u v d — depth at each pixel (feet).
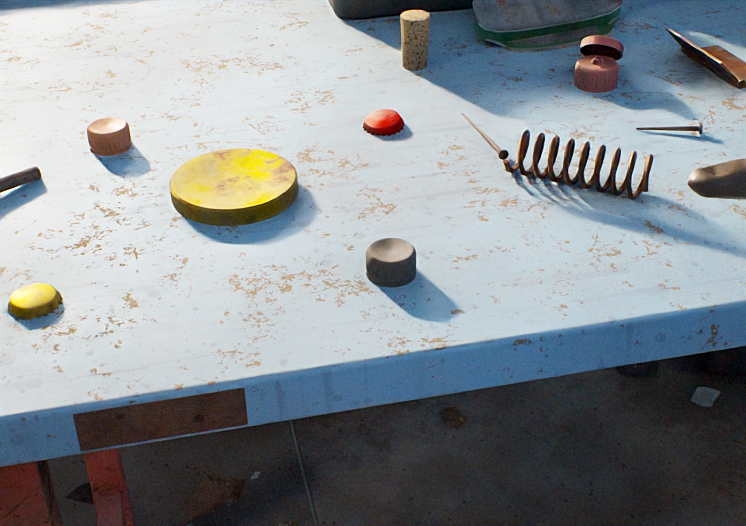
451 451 5.540
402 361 2.042
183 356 2.046
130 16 3.408
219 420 2.018
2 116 2.864
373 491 5.325
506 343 2.074
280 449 5.572
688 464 5.438
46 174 2.611
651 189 2.509
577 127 2.761
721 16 3.330
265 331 2.103
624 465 5.440
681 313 2.134
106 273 2.271
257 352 2.052
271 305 2.171
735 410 5.752
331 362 2.024
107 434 1.980
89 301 2.192
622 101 2.875
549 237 2.353
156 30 3.314
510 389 5.917
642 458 5.477
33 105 2.913
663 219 2.404
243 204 2.407
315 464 5.481
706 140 2.694
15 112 2.881
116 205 2.491
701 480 5.348
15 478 2.158
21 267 2.294
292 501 5.281
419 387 2.084
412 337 2.081
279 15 3.395
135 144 2.726
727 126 2.752
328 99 2.913
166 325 2.124
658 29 3.257
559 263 2.273
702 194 2.072
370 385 2.055
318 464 5.481
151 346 2.072
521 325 2.105
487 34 3.162
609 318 2.118
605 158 2.629
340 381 2.034
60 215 2.459
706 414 5.731
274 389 2.010
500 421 5.713
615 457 5.486
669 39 3.196
